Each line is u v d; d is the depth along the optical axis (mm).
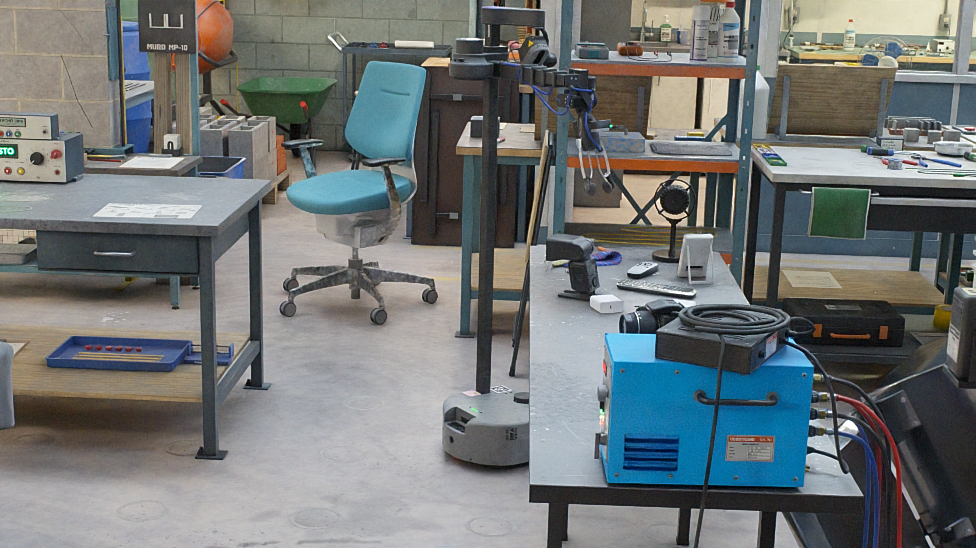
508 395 4516
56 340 4848
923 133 5717
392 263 6961
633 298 3530
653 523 3946
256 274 4911
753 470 2307
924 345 3569
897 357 4932
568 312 3382
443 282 6609
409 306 6169
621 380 2269
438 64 8309
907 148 5421
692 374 2266
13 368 4531
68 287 6338
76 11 5988
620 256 3898
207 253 4185
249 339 4961
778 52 7201
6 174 4705
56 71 6056
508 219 7359
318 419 4713
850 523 2811
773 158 5035
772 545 2827
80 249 4192
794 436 2293
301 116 9418
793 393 2275
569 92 3910
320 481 4183
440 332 5779
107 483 4126
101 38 6011
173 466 4269
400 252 7205
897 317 5017
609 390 2304
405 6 10173
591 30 8297
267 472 4242
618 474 2307
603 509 4033
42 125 4657
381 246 7331
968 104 7187
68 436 4496
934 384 3081
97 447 4408
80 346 4773
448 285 6555
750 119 4939
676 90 9563
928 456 3120
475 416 4314
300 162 9912
